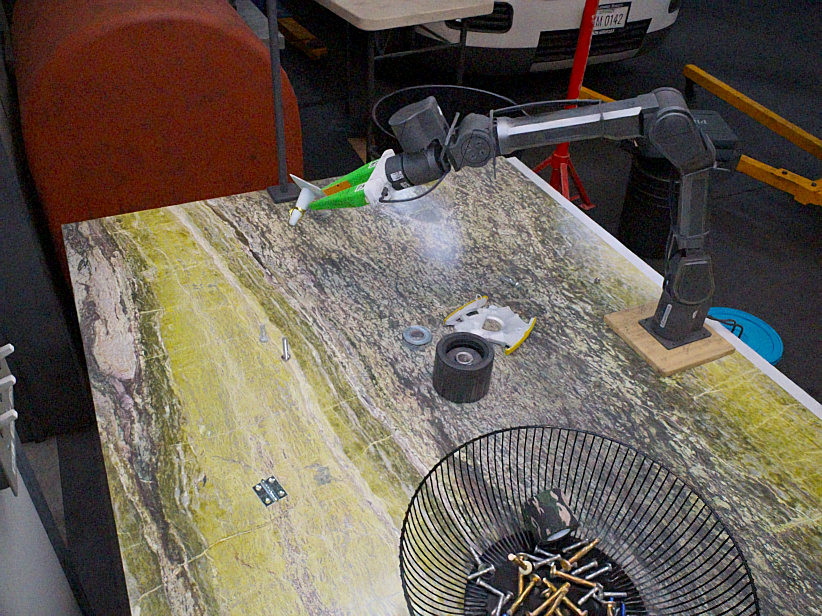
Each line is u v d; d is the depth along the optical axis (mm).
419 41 3980
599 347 1231
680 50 5229
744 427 1101
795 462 1052
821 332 2709
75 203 1784
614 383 1162
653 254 3029
